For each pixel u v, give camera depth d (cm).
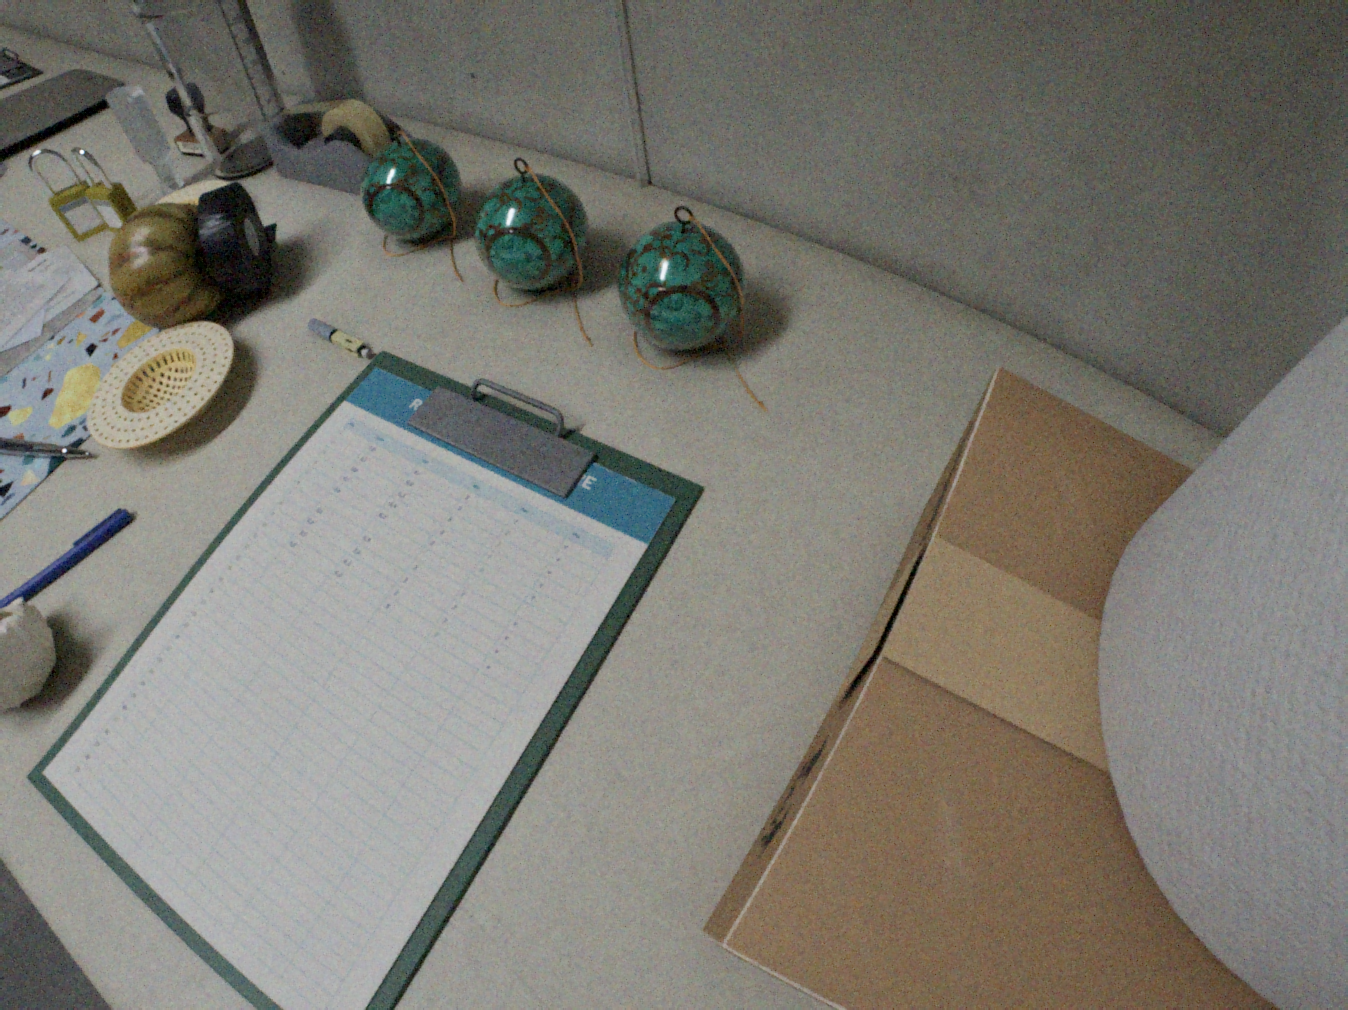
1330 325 30.0
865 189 42.8
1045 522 22.4
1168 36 25.8
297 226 50.6
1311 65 23.5
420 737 28.5
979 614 20.5
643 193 51.6
